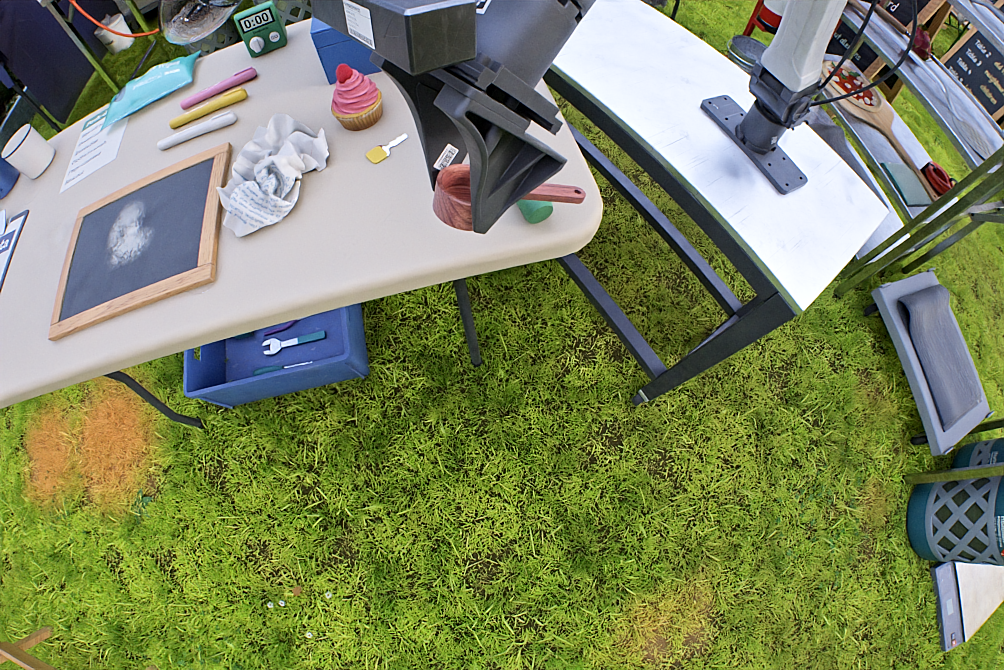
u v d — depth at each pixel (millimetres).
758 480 988
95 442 1011
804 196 485
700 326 1149
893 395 1051
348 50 448
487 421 1064
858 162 1263
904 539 885
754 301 858
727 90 563
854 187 498
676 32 623
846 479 973
